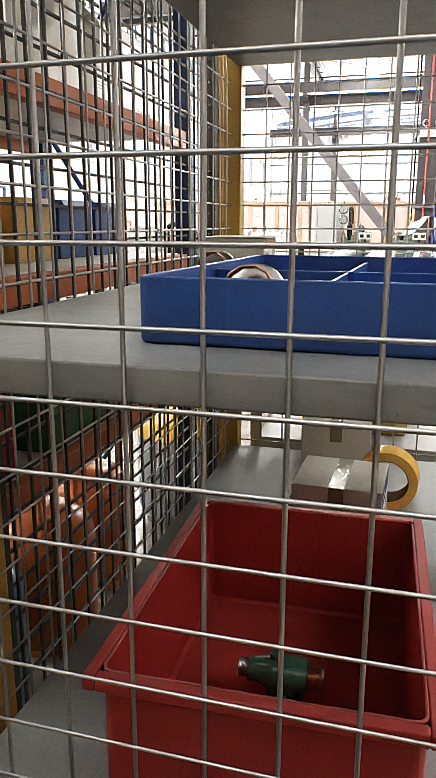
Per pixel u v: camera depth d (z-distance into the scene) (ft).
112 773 2.005
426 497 4.384
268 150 1.189
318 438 4.541
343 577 3.006
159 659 2.462
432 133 30.546
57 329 1.865
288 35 3.982
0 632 1.624
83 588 5.015
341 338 1.228
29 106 2.831
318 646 2.818
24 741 2.317
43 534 4.799
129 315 2.149
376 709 2.454
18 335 1.765
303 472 3.632
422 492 4.466
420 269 2.525
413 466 4.094
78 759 2.239
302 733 1.813
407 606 2.773
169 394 1.388
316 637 2.879
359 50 4.325
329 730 1.746
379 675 2.638
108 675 1.900
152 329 1.326
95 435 3.664
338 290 1.478
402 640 2.851
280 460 5.062
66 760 2.235
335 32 3.917
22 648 3.078
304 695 2.526
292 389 1.314
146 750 1.569
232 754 1.884
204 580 1.438
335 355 1.507
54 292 2.558
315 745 1.812
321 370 1.353
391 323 1.459
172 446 7.729
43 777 2.167
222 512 3.075
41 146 5.913
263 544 3.063
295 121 1.176
